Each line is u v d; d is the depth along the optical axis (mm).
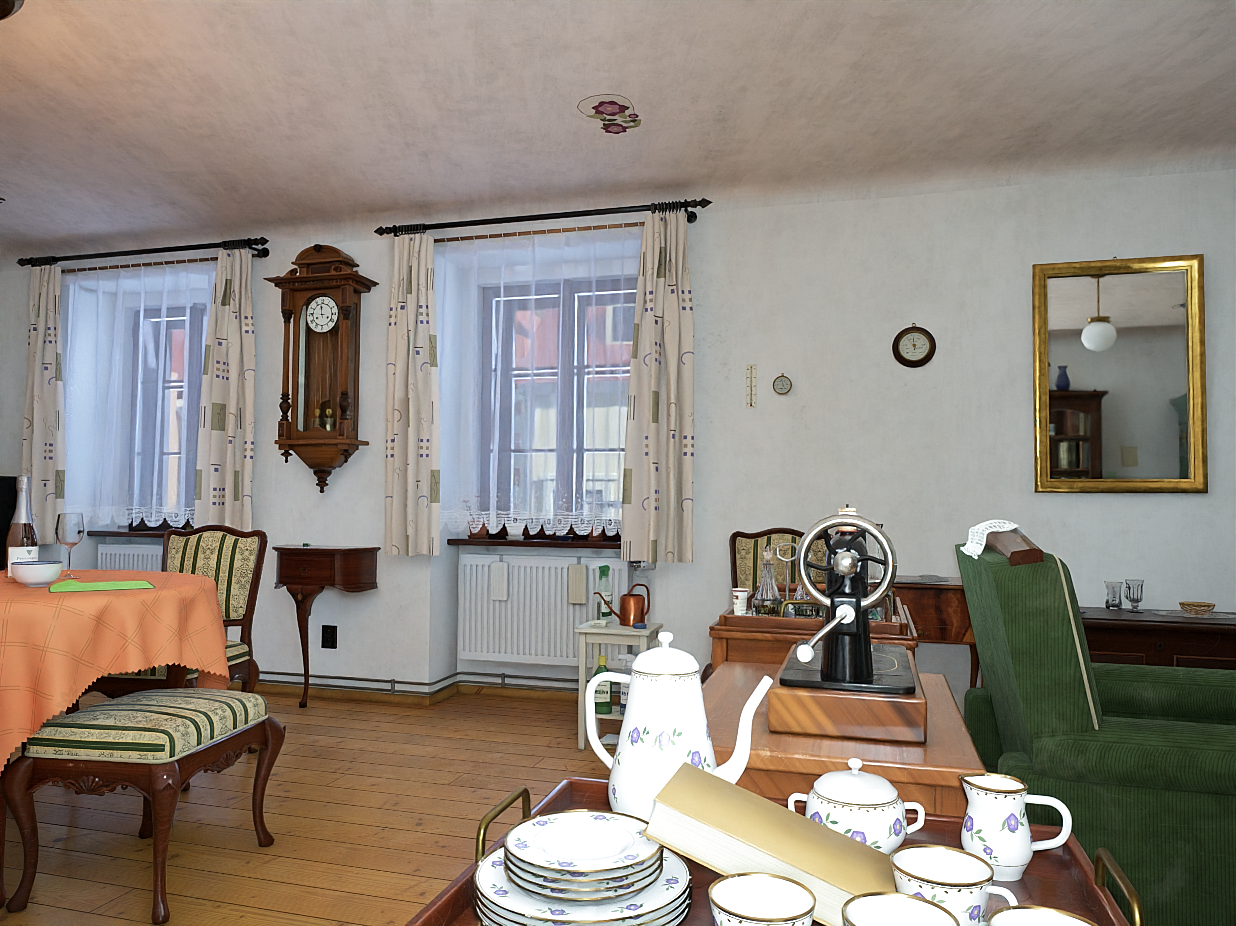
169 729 2203
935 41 2749
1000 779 936
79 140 3577
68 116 3351
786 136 3476
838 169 3816
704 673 3492
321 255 4550
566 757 3540
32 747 2206
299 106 3246
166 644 2409
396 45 2806
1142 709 2125
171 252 4977
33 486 4916
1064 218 3698
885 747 1110
